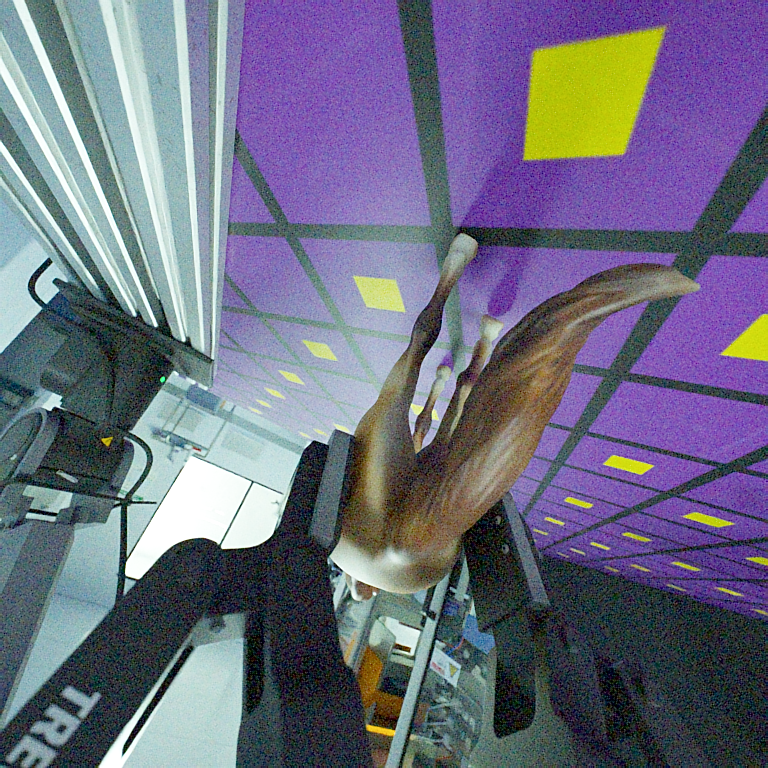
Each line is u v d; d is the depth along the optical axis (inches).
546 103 3.41
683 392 6.33
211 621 2.35
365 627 63.24
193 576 2.23
